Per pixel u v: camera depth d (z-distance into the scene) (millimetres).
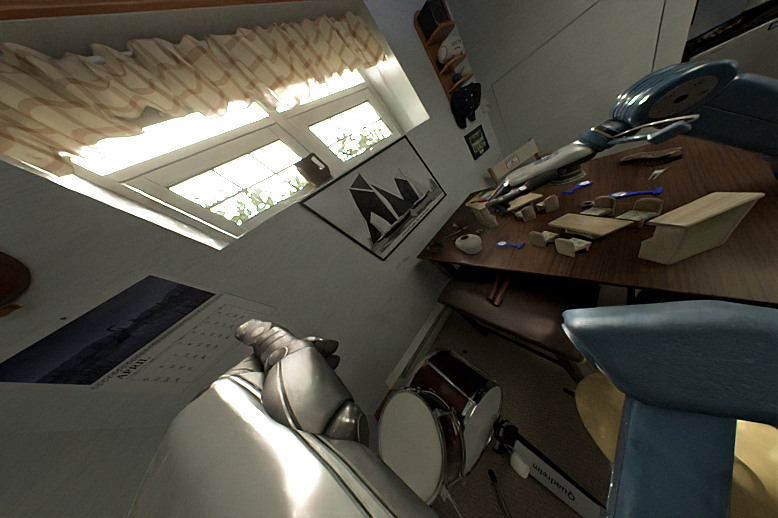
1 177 342
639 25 849
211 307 537
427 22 897
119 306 437
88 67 419
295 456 55
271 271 629
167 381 495
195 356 525
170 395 505
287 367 91
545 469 556
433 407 524
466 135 1282
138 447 440
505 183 392
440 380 701
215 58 510
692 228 243
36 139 371
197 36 520
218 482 51
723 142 247
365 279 875
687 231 244
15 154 380
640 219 360
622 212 428
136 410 469
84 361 414
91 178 520
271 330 130
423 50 977
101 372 429
